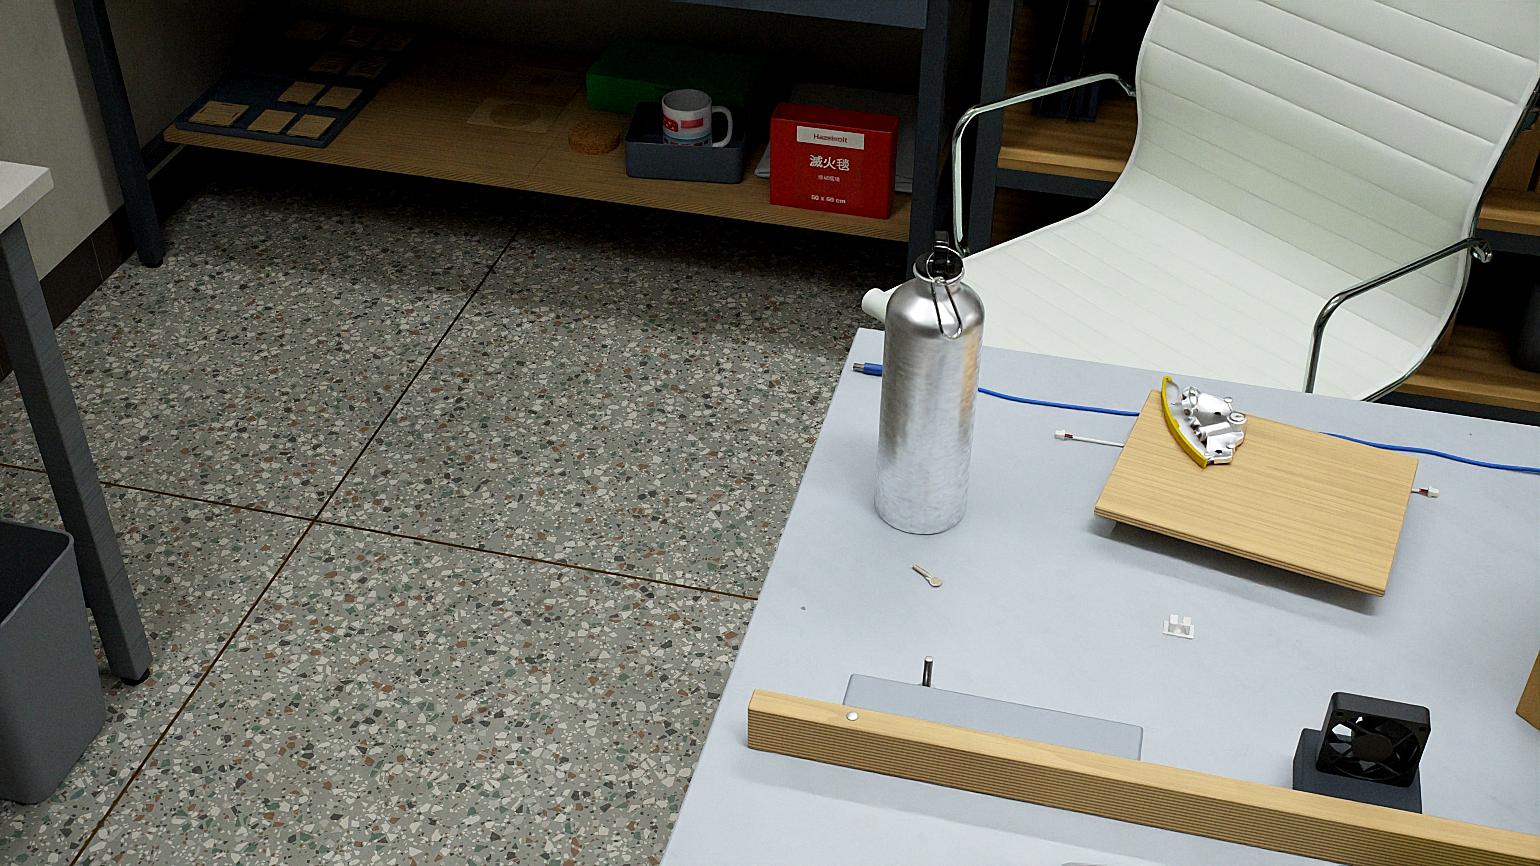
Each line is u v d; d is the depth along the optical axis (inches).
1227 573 51.72
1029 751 44.00
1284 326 85.85
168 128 119.73
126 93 114.18
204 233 125.18
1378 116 81.78
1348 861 43.05
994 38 96.71
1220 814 43.17
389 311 117.31
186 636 92.40
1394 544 50.87
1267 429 55.24
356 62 127.54
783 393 110.20
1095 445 56.61
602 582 96.02
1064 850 43.47
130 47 118.71
